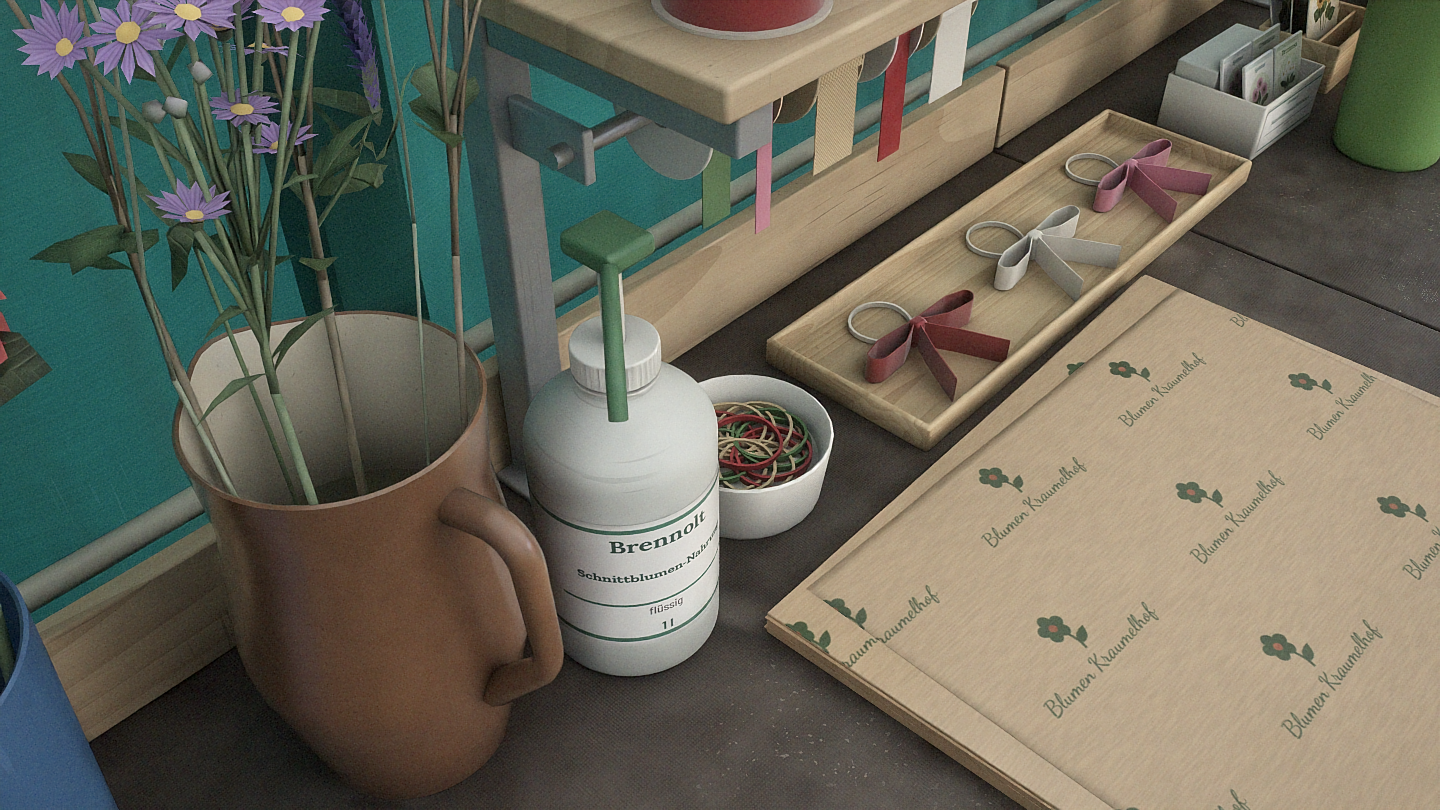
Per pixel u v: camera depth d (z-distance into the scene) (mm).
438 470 531
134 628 687
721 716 714
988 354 947
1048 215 1104
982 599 756
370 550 534
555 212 1152
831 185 1011
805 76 552
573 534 659
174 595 698
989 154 1195
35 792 464
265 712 716
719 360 959
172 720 712
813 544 815
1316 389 903
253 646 587
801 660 744
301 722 602
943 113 1093
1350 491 824
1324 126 1237
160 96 815
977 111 1138
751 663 743
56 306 799
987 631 737
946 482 830
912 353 957
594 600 688
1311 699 699
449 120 508
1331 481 831
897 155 1067
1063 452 853
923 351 947
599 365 619
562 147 654
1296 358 930
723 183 725
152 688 716
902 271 1039
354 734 600
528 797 675
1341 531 797
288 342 467
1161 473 838
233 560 558
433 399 630
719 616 769
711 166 710
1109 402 892
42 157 752
